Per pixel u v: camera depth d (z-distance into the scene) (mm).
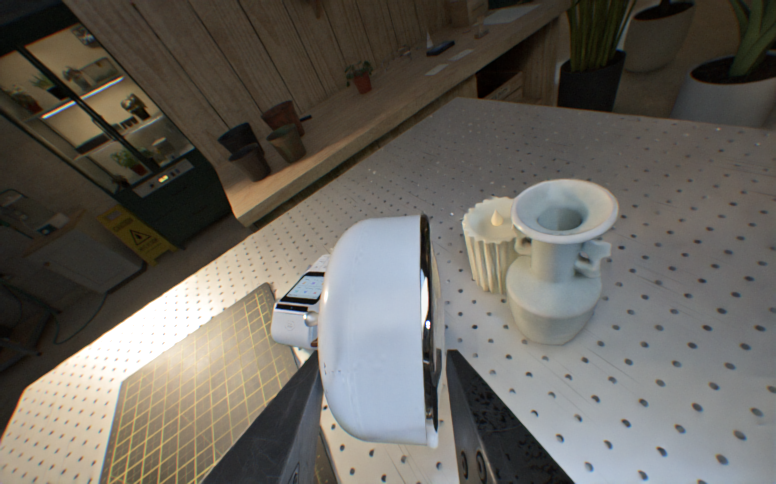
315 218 620
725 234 306
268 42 1059
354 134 870
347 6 1146
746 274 275
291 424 88
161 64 929
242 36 1009
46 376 570
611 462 222
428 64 1091
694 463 208
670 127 439
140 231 2613
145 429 395
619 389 250
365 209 577
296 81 1171
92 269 2463
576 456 231
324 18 1122
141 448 376
